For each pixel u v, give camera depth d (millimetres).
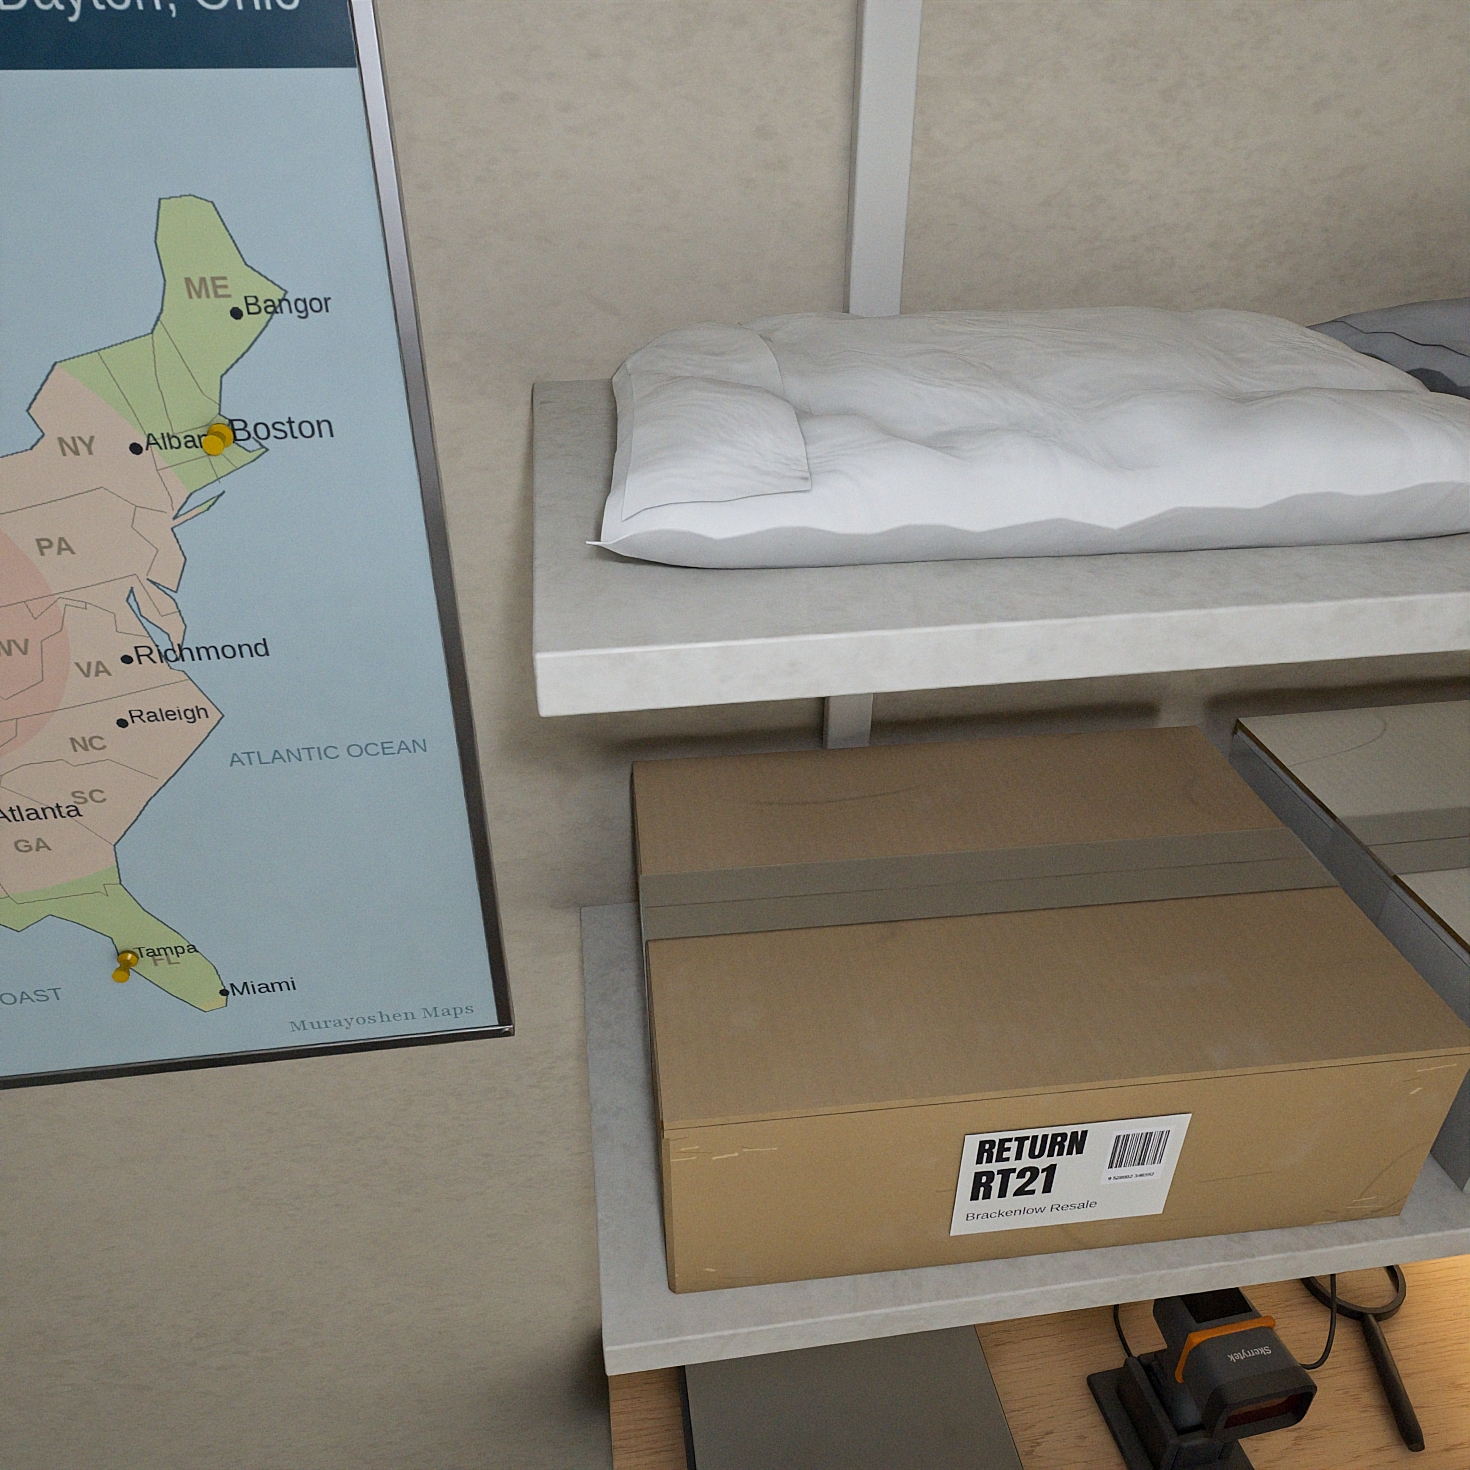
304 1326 918
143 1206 823
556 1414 1032
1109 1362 937
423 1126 821
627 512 327
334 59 476
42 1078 731
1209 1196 500
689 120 517
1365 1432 890
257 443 551
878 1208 478
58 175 484
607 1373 483
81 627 585
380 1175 841
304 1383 956
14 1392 909
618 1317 486
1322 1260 516
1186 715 728
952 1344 899
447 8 483
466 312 545
